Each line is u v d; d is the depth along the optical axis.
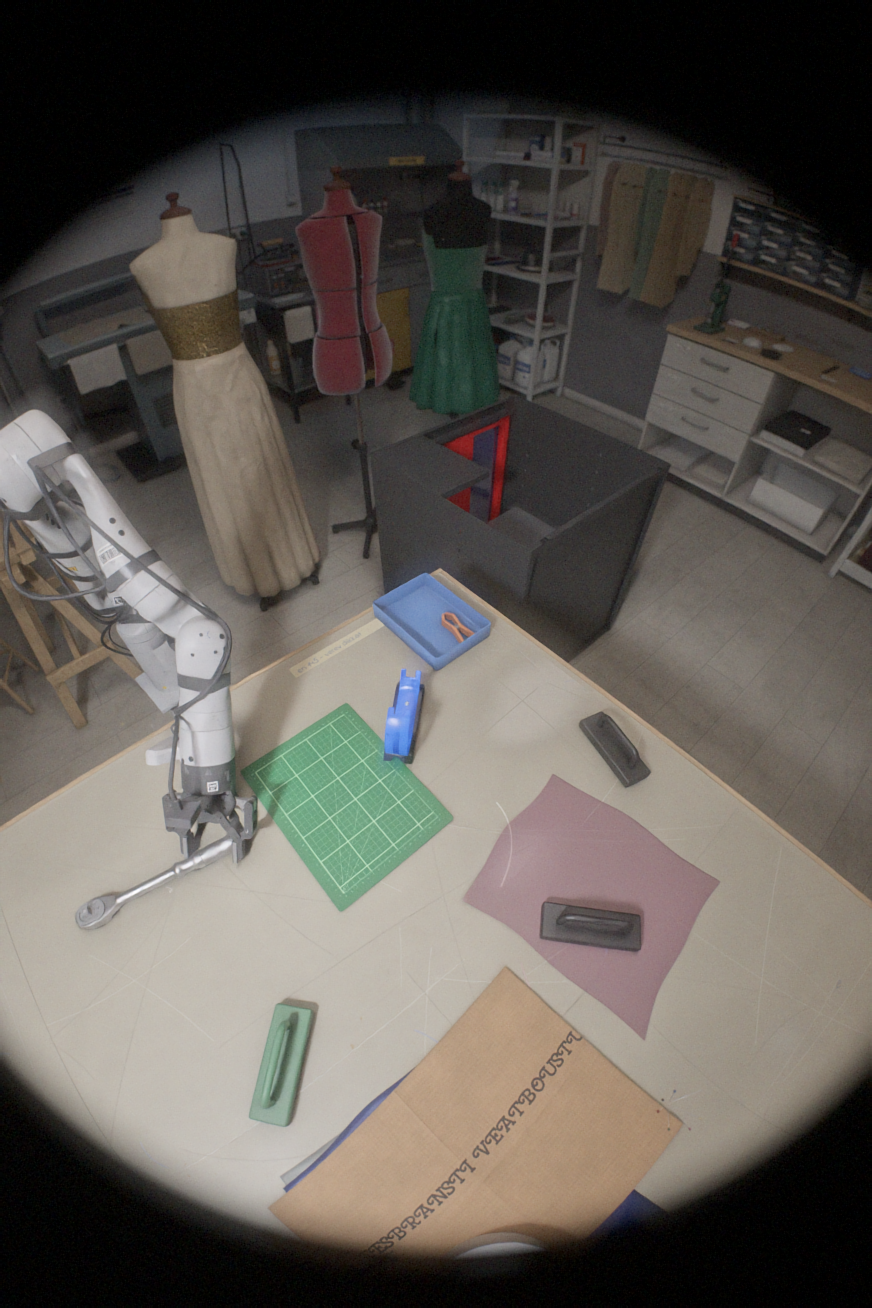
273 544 2.105
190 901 0.720
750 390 2.403
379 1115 0.559
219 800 0.721
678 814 0.812
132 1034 0.604
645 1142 0.533
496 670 0.998
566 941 0.677
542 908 0.703
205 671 0.657
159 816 0.802
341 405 3.747
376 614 1.071
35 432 0.528
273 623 2.314
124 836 0.778
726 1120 0.544
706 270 2.629
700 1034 0.613
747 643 2.261
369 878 0.745
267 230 3.137
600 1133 0.543
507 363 3.682
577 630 2.048
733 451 2.647
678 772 0.860
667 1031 0.618
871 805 1.754
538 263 3.137
